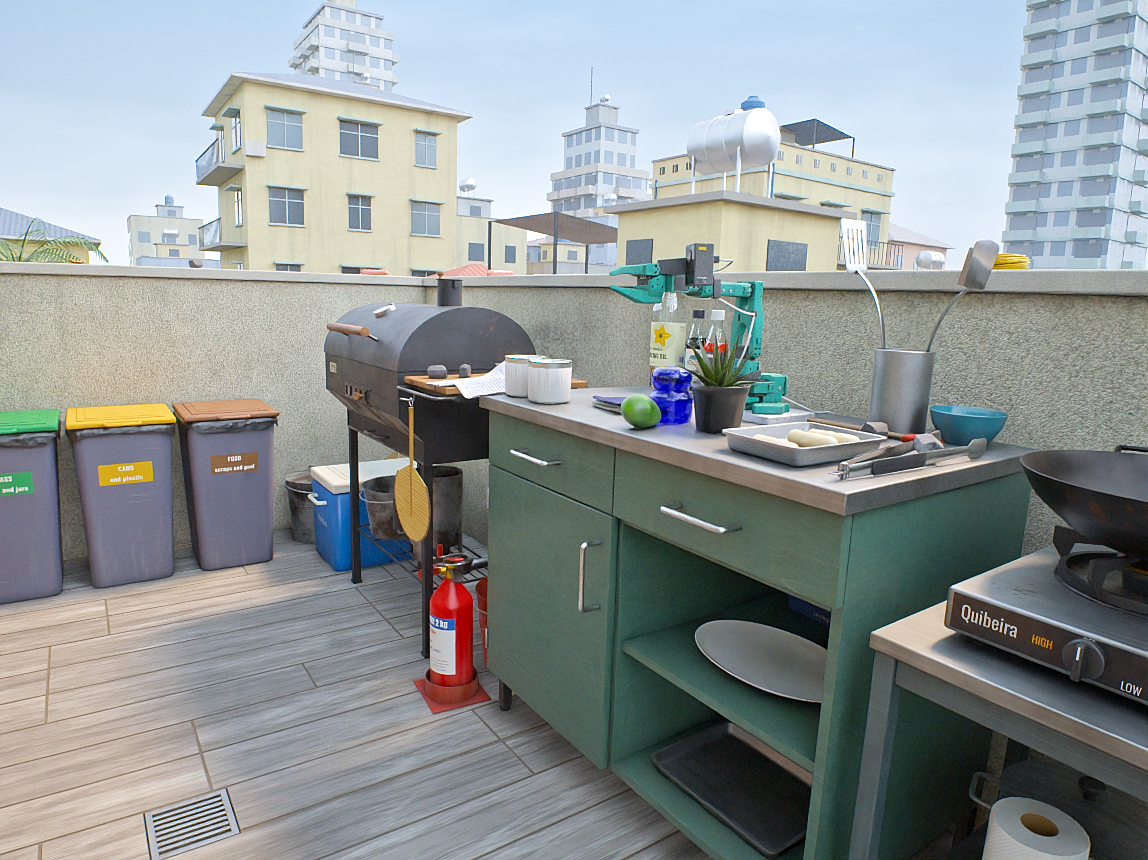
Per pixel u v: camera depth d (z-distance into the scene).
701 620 1.453
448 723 1.734
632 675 1.383
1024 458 0.952
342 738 1.658
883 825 1.102
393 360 1.880
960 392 1.335
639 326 2.084
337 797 1.461
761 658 1.289
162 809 1.396
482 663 2.029
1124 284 1.089
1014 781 1.039
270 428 2.643
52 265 2.474
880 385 1.302
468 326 1.953
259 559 2.709
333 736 1.664
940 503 1.036
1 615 2.185
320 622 2.244
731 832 1.208
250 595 2.420
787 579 0.981
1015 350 1.249
